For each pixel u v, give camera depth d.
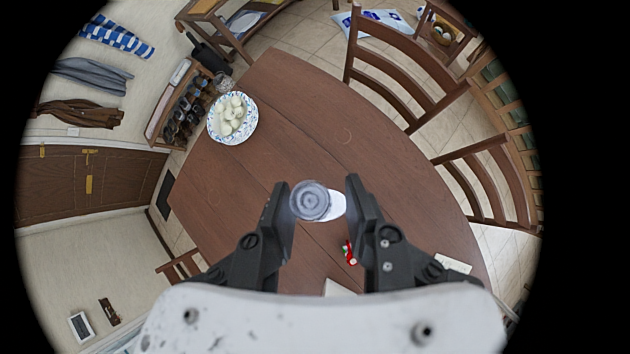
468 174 0.707
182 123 1.434
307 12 0.897
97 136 0.779
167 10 0.436
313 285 0.488
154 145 1.185
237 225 0.554
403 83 0.333
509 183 0.154
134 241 1.570
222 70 1.160
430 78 0.689
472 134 0.628
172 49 0.772
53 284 0.422
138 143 1.231
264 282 0.072
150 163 1.541
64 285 0.535
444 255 0.326
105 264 1.076
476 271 0.269
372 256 0.055
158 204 1.888
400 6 0.520
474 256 0.275
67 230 0.821
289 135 0.452
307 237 0.475
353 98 0.371
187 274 1.866
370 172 0.390
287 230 0.085
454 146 0.731
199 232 0.629
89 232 1.084
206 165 0.570
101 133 0.799
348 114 0.385
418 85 0.287
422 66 0.225
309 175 0.449
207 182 0.578
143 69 0.731
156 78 0.890
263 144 0.483
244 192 0.527
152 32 0.522
